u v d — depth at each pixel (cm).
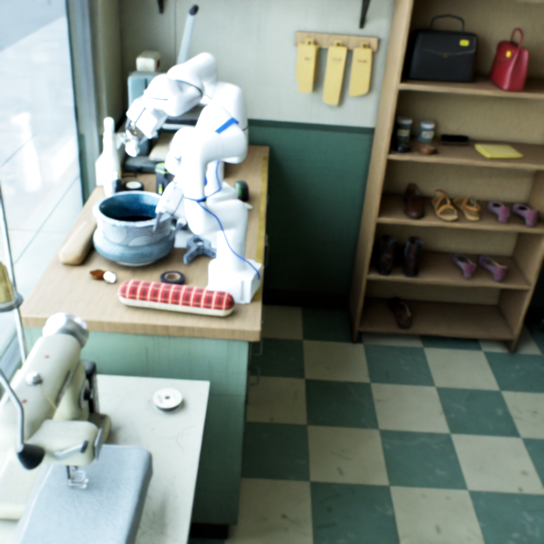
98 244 198.2
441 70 268.2
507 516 240.9
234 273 186.7
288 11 278.4
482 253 335.1
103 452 138.0
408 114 299.0
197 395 173.3
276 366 307.9
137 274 197.7
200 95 199.7
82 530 121.2
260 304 188.1
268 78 292.7
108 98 270.3
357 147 308.5
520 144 303.2
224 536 223.0
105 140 235.8
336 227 329.9
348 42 282.9
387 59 282.4
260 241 221.8
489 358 325.3
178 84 199.2
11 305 148.2
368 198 308.3
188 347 181.4
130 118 207.5
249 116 301.5
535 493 251.4
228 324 178.3
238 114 212.7
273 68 290.4
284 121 302.3
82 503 126.4
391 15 278.8
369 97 296.5
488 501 246.4
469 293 347.4
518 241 328.2
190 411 167.8
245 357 183.0
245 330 177.1
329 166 313.5
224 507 214.2
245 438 265.9
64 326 147.5
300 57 284.9
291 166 313.6
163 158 262.6
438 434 275.8
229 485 209.0
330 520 233.8
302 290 349.0
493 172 312.8
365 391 296.7
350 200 322.3
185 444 157.8
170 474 149.4
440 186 316.7
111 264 201.8
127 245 195.0
